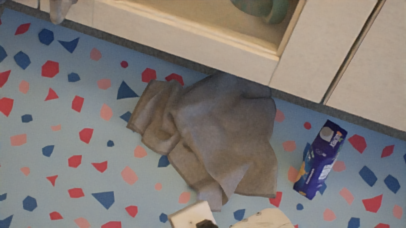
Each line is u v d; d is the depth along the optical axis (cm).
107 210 159.9
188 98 165.4
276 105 170.5
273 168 163.3
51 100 165.5
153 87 168.3
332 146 151.1
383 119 108.6
